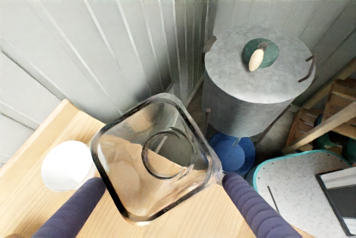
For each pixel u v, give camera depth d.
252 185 0.910
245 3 0.879
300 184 0.867
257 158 1.193
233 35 0.707
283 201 0.843
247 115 0.675
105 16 0.428
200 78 1.439
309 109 1.169
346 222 0.764
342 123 0.806
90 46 0.426
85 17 0.385
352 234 0.750
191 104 1.421
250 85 0.599
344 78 0.892
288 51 0.644
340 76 0.894
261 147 1.222
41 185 0.376
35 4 0.305
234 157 1.206
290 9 0.813
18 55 0.314
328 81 1.000
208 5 0.960
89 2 0.379
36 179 0.383
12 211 0.359
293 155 0.929
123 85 0.601
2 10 0.268
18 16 0.287
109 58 0.505
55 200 0.360
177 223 0.322
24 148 0.363
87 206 0.106
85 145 0.341
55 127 0.404
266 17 0.890
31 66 0.340
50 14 0.325
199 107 1.402
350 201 0.723
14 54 0.309
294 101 1.235
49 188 0.312
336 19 0.756
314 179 0.871
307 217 0.807
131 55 0.572
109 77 0.526
